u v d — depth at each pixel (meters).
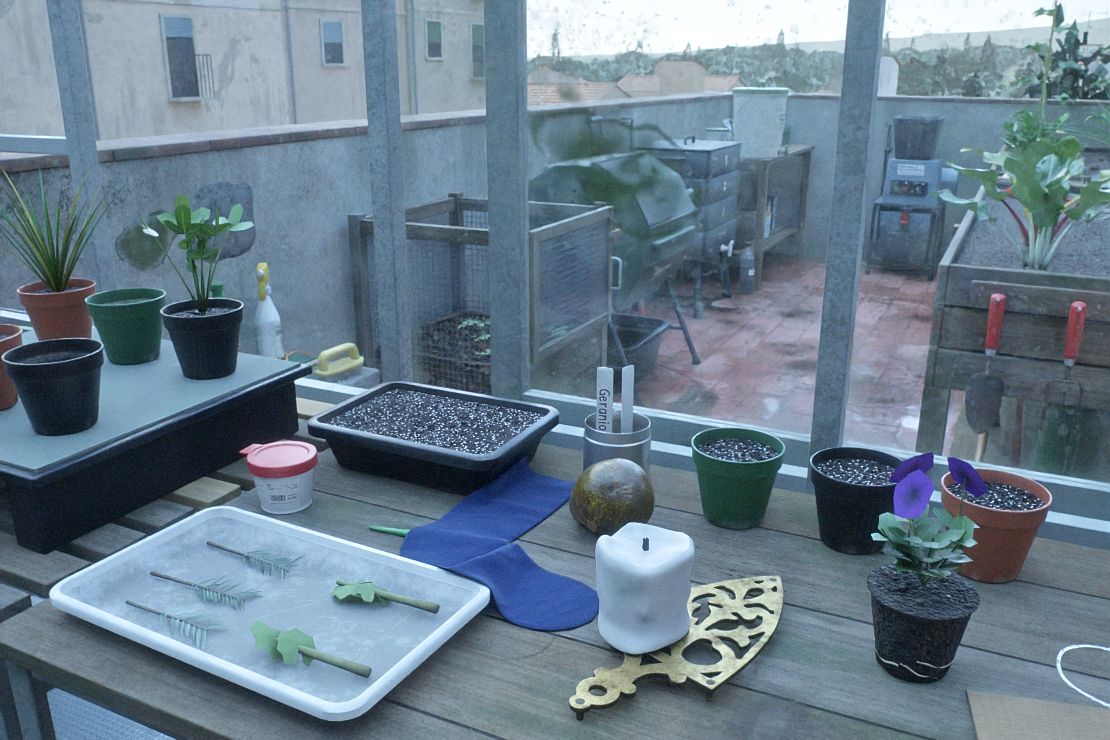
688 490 0.991
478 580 0.762
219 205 2.411
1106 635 0.734
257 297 2.586
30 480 0.814
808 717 0.644
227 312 1.040
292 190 2.650
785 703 0.658
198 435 1.005
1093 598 0.786
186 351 1.043
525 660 0.707
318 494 0.981
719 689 0.674
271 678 0.682
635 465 0.869
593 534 0.898
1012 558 0.796
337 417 1.052
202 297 1.056
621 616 0.692
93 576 0.783
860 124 0.895
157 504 0.957
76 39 1.352
